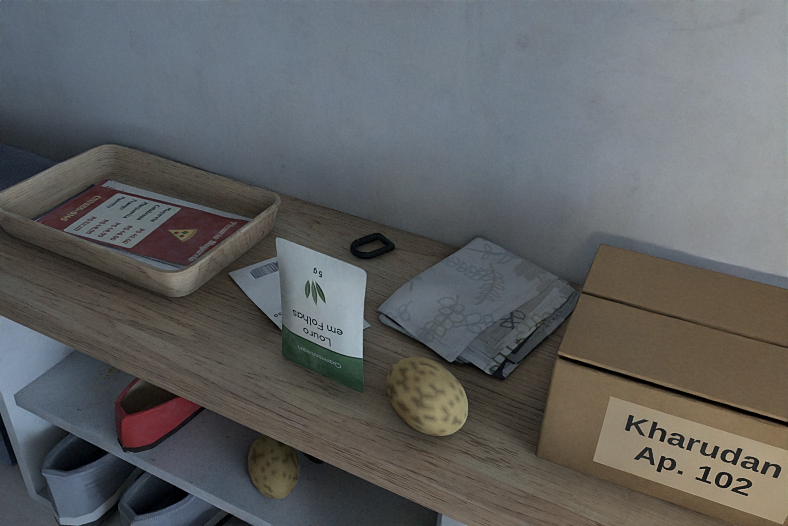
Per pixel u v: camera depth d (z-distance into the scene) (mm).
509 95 730
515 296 735
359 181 868
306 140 875
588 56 676
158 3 880
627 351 533
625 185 719
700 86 644
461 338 686
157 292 745
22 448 969
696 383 508
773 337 553
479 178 791
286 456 815
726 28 613
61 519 951
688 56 637
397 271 798
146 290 752
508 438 607
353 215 892
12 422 942
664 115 670
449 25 724
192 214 862
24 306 724
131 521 867
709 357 531
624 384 522
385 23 755
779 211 664
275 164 916
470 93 748
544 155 743
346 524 792
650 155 694
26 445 974
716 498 539
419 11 732
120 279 766
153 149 1005
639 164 703
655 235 730
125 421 834
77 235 815
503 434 610
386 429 609
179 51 900
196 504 916
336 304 597
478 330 690
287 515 798
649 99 670
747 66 620
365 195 874
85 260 772
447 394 586
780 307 585
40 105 1071
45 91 1051
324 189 899
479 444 600
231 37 854
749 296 596
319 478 841
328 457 611
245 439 884
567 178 744
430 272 751
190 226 840
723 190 678
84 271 775
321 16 786
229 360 671
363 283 578
